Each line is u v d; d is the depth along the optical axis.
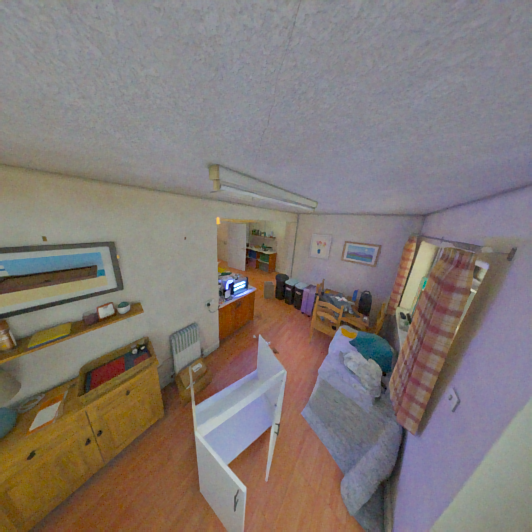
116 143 0.469
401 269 2.061
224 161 0.566
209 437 1.311
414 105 0.259
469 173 0.545
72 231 1.008
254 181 0.783
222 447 1.258
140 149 0.503
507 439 0.488
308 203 1.364
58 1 0.155
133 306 1.331
